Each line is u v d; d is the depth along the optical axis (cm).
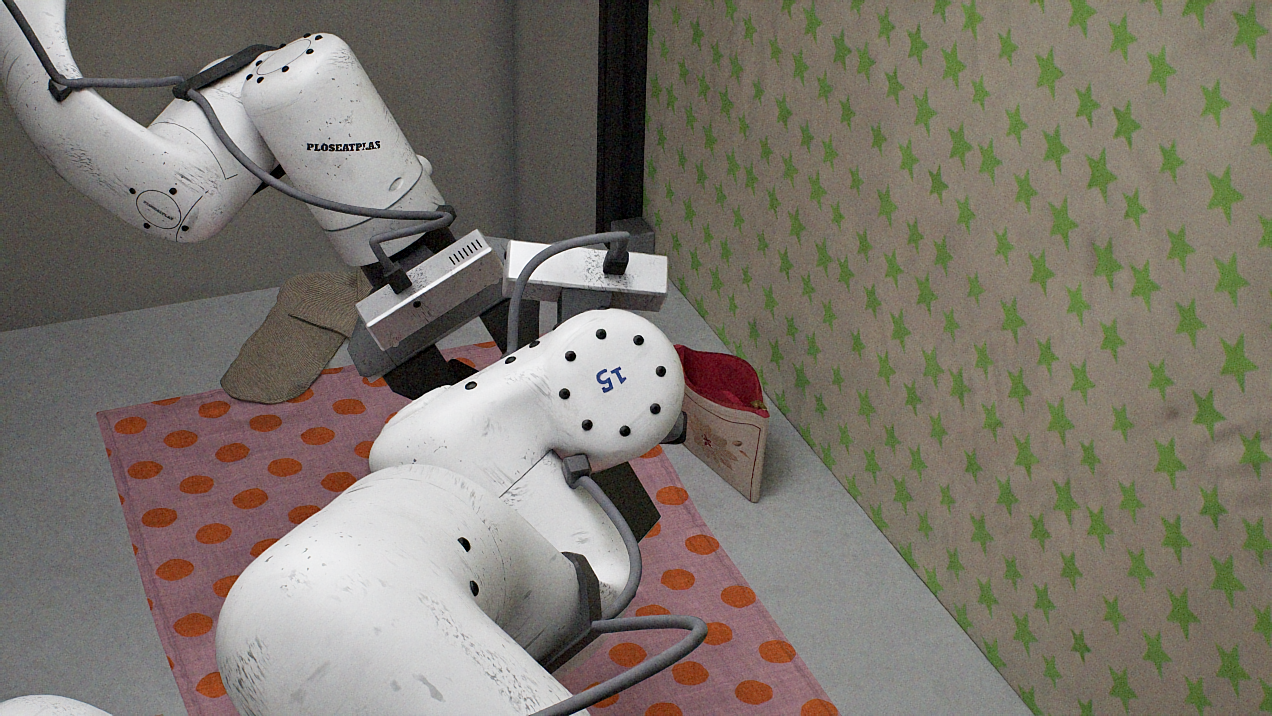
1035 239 133.9
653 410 90.9
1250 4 108.4
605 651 150.7
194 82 118.9
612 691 65.5
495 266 116.5
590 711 144.6
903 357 155.8
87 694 145.2
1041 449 138.1
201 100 116.8
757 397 165.2
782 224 173.4
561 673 84.7
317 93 114.3
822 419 172.7
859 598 157.3
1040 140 131.1
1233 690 121.4
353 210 115.1
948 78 141.2
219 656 65.4
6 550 160.1
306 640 63.4
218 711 143.7
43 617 152.8
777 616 155.1
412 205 119.0
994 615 149.0
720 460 169.4
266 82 114.6
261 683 64.0
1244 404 115.2
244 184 118.0
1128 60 120.1
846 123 158.0
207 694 145.3
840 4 155.2
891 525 163.3
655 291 105.4
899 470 160.0
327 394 181.3
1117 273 125.3
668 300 198.6
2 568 158.0
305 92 114.0
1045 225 132.4
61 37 114.9
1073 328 131.4
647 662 66.9
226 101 118.7
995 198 138.0
